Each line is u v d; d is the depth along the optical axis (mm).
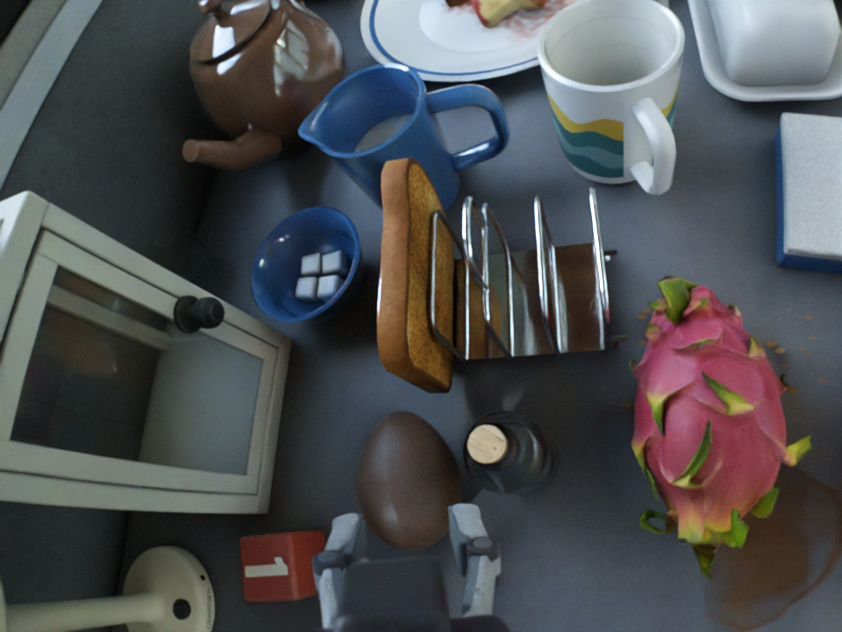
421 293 240
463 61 394
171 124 432
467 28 418
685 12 353
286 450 337
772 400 193
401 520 238
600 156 294
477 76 369
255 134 378
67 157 334
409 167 233
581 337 281
